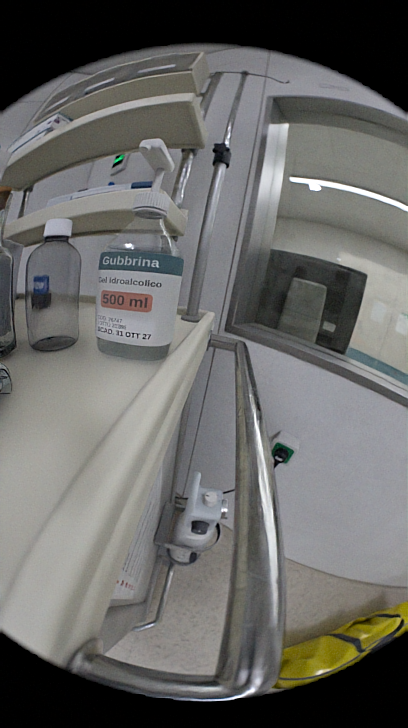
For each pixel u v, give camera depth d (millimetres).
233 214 436
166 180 506
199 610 417
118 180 635
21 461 62
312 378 448
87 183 797
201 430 716
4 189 58
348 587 411
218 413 649
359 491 412
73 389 122
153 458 96
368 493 393
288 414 508
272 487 91
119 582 119
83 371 146
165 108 110
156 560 508
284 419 518
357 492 416
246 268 476
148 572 356
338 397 418
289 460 487
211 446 709
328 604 354
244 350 295
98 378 141
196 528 304
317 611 335
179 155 440
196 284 352
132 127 153
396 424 331
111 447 68
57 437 82
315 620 285
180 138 203
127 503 67
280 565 52
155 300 152
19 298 451
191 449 780
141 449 76
